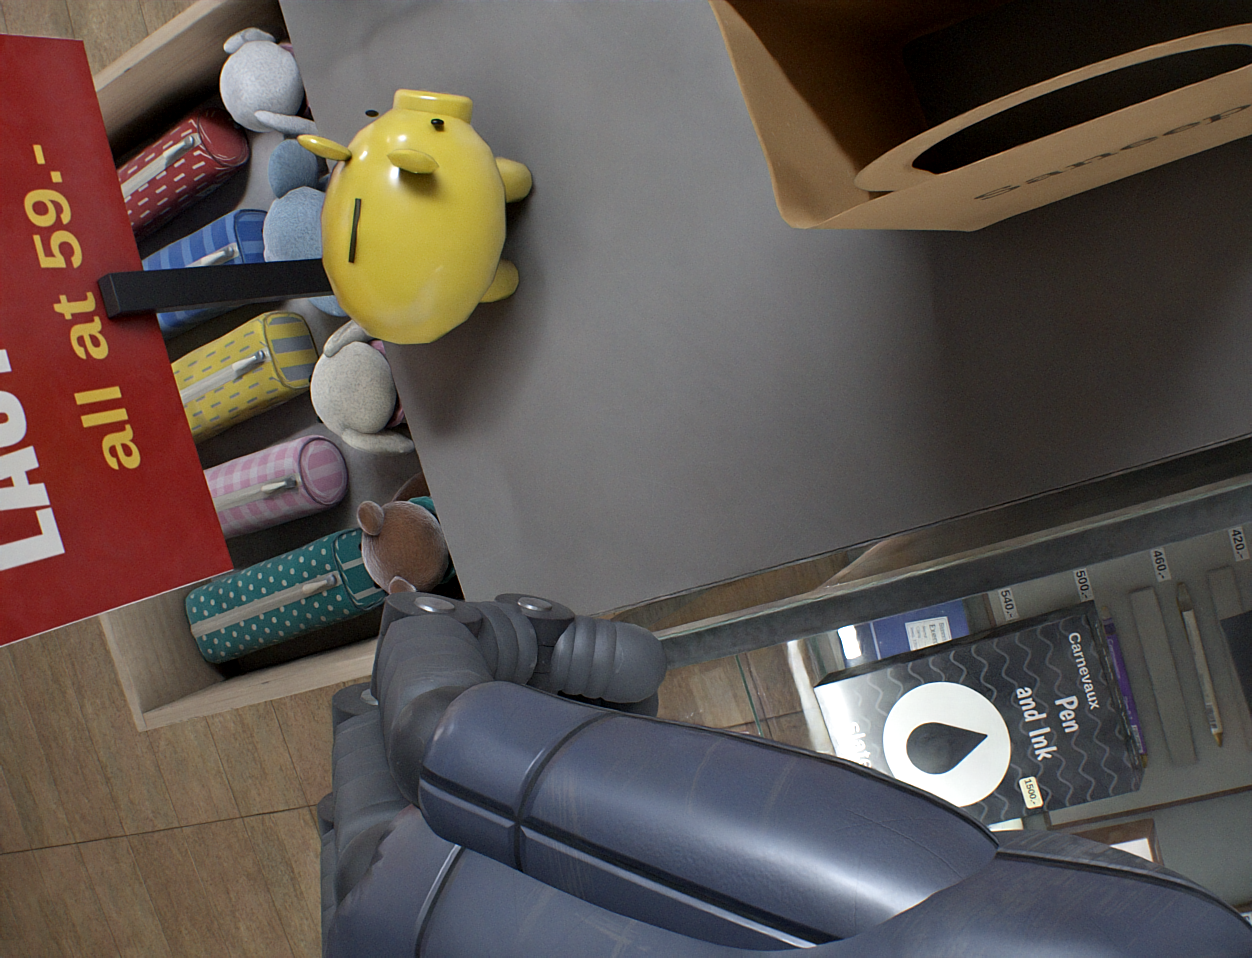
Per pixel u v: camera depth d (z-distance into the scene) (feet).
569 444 2.470
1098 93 1.933
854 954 0.394
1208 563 3.264
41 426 2.238
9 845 8.523
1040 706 2.815
